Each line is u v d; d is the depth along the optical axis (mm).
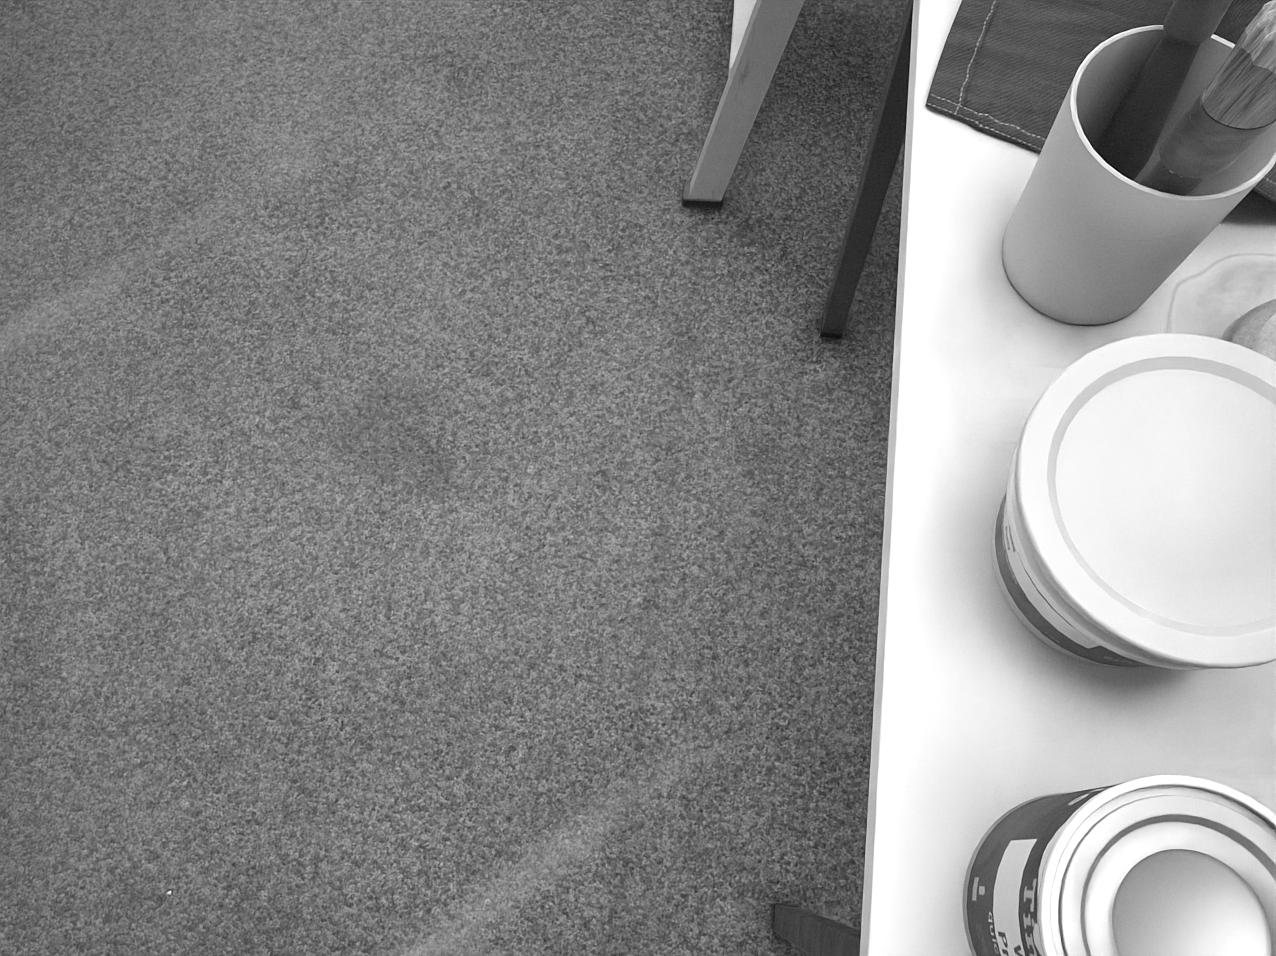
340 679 1207
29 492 1291
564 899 1124
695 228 1388
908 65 877
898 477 485
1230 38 504
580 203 1405
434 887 1132
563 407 1310
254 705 1200
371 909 1126
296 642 1222
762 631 1212
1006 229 526
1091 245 447
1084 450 395
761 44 1125
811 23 1491
